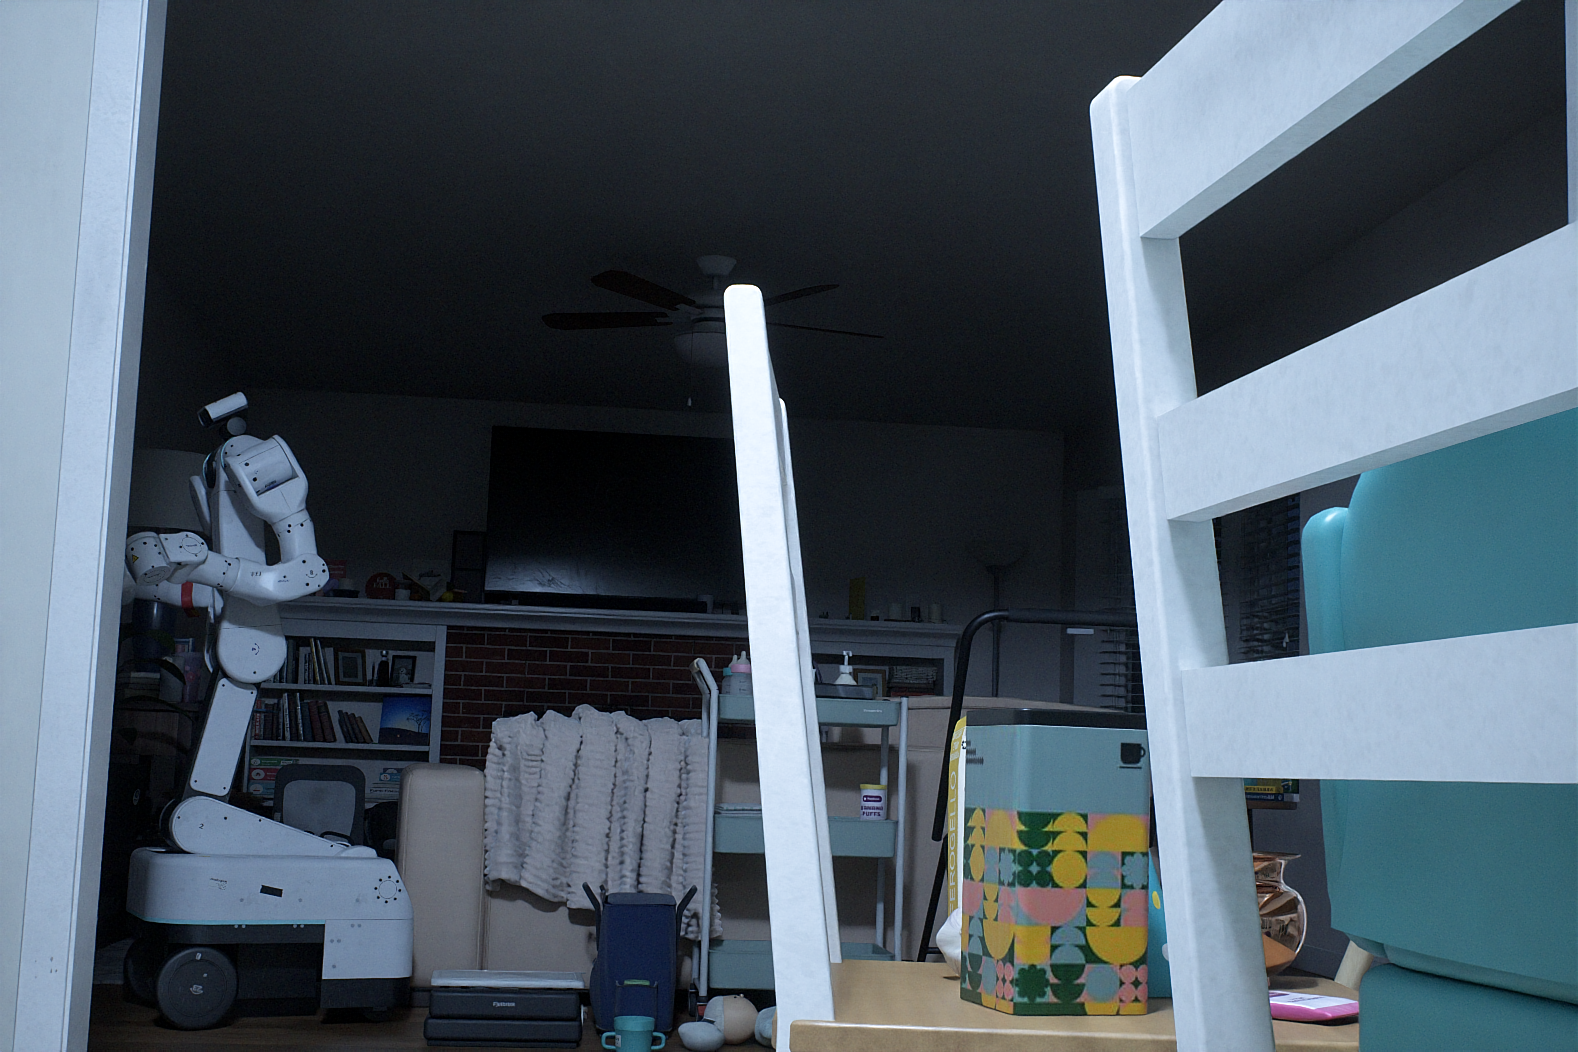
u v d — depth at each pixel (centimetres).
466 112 552.7
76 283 277.8
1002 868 128.4
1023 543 973.5
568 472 971.3
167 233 692.1
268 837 451.7
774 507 123.7
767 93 529.0
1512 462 66.0
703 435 1000.0
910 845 507.8
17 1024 265.2
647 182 612.8
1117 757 129.3
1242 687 77.2
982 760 132.9
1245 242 657.1
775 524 123.6
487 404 988.1
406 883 480.4
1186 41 79.1
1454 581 70.2
